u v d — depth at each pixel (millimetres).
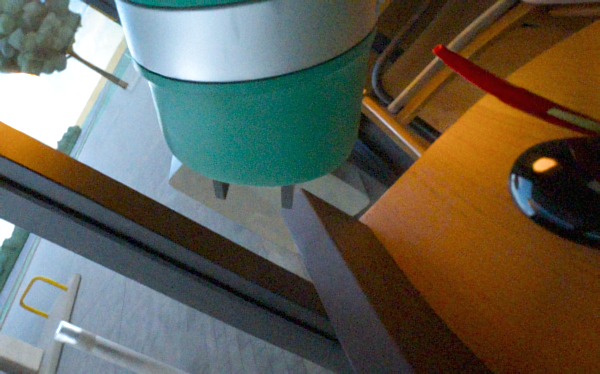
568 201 297
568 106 354
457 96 1173
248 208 1979
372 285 314
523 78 391
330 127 120
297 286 398
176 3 89
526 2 797
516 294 314
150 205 369
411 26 933
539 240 319
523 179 319
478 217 355
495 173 362
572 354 291
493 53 1152
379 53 1647
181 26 92
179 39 95
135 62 119
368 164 1545
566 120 322
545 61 387
